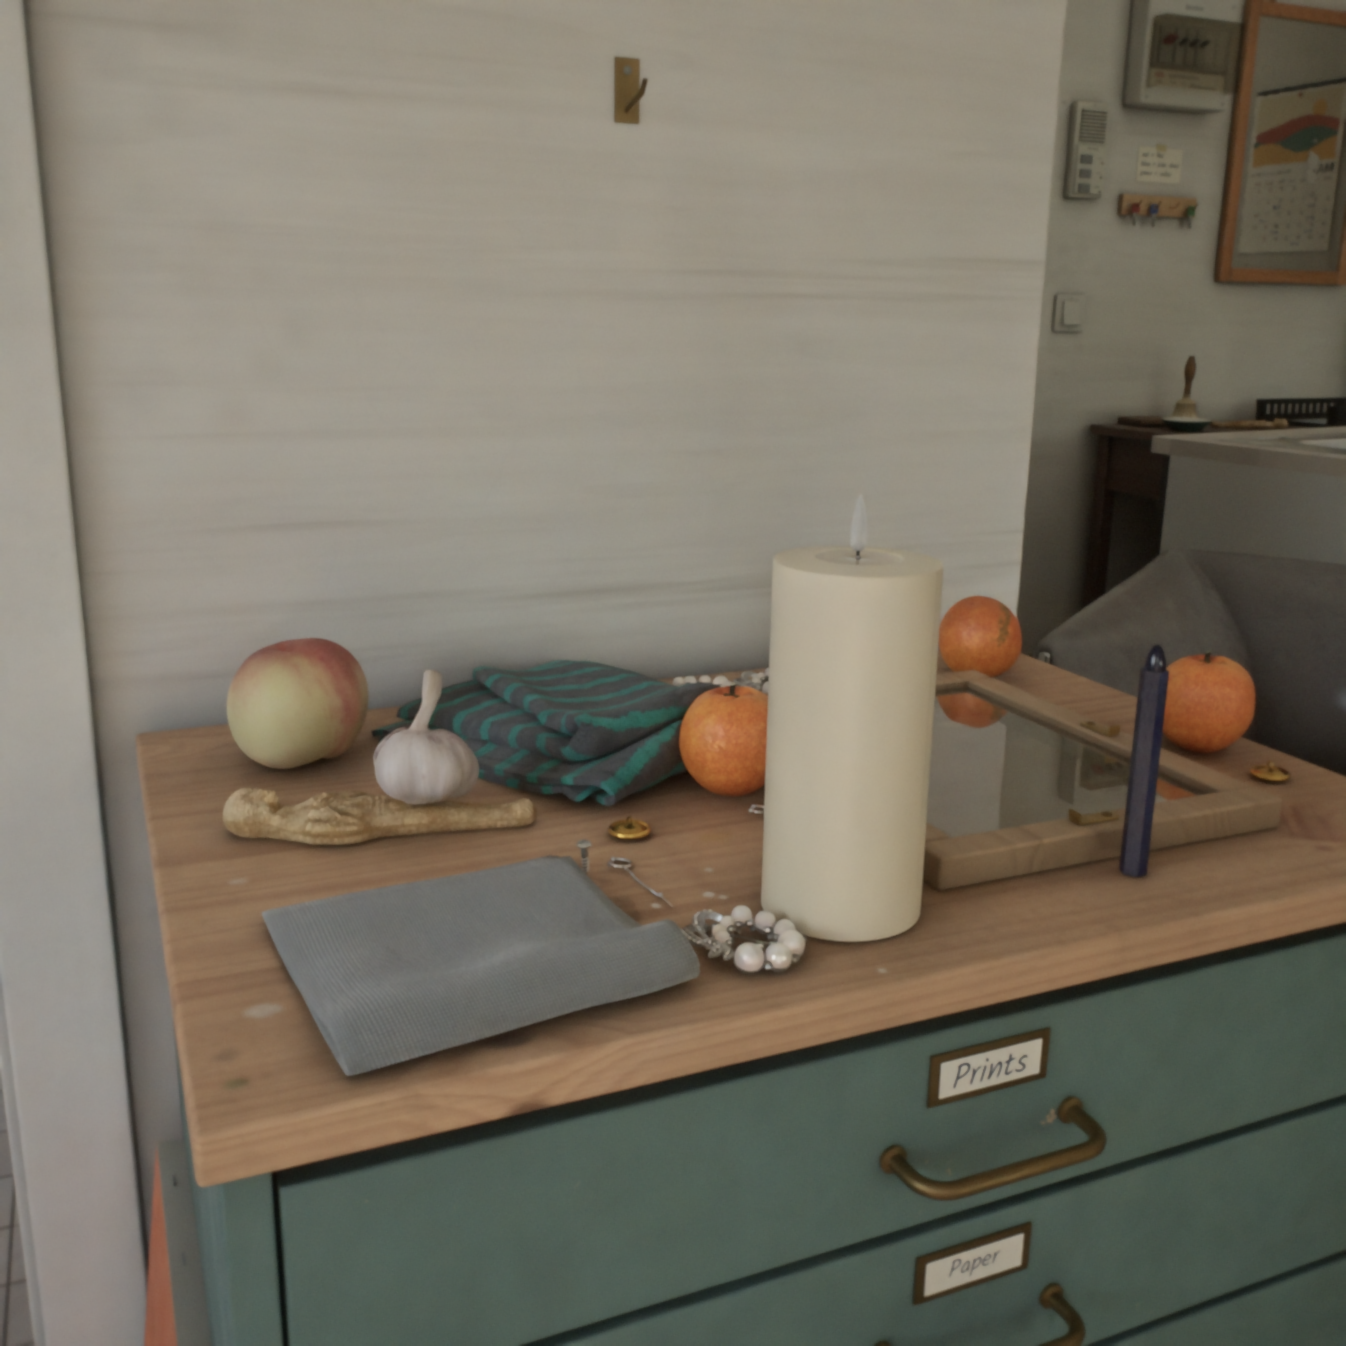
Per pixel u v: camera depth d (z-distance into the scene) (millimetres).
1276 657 1777
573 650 1000
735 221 972
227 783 783
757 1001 548
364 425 899
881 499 1078
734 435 1012
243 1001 541
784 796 597
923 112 1012
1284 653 1771
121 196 809
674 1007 542
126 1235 951
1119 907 640
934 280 1051
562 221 921
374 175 864
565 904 615
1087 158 2929
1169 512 2297
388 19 846
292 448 884
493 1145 517
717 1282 579
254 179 836
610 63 909
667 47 922
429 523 933
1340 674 1724
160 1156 892
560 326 938
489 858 684
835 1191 595
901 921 605
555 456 959
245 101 824
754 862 685
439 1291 523
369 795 720
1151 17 2881
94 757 866
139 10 790
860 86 987
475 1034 505
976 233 1056
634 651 1021
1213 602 1768
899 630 565
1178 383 3226
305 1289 498
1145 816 665
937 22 1000
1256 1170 714
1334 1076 722
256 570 893
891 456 1073
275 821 698
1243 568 1863
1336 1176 744
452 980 524
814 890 595
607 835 716
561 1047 512
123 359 830
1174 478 2280
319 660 792
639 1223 555
